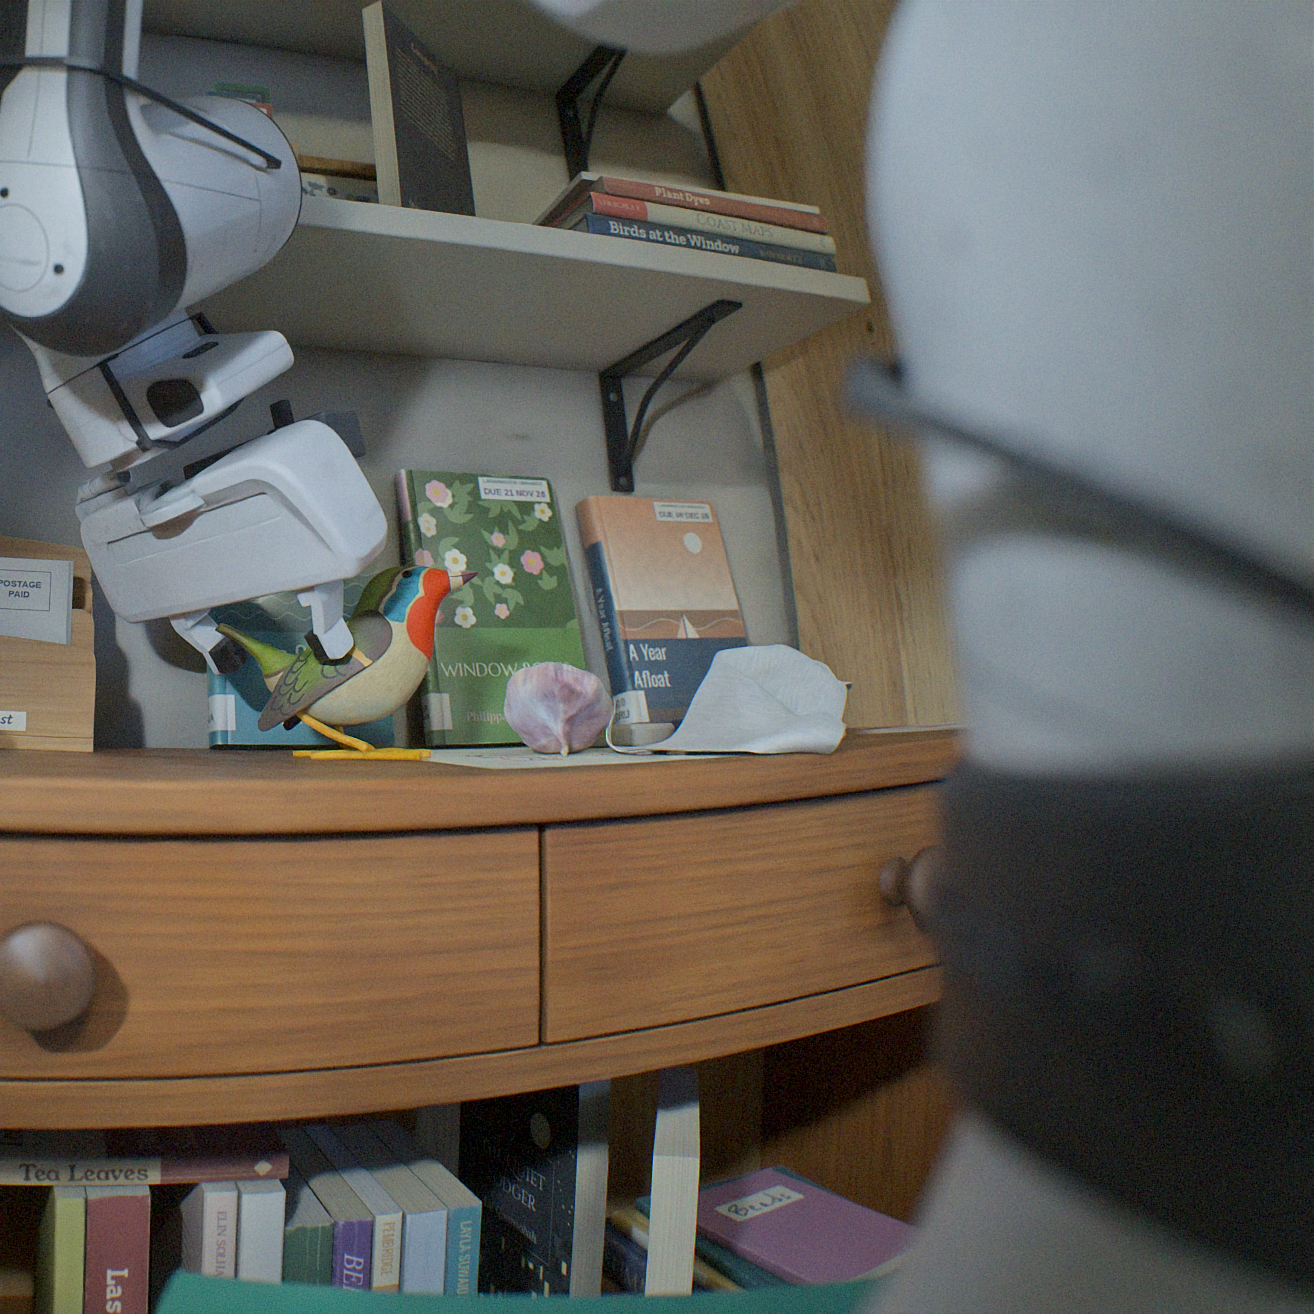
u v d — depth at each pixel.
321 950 0.339
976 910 0.071
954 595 0.091
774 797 0.371
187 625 0.564
